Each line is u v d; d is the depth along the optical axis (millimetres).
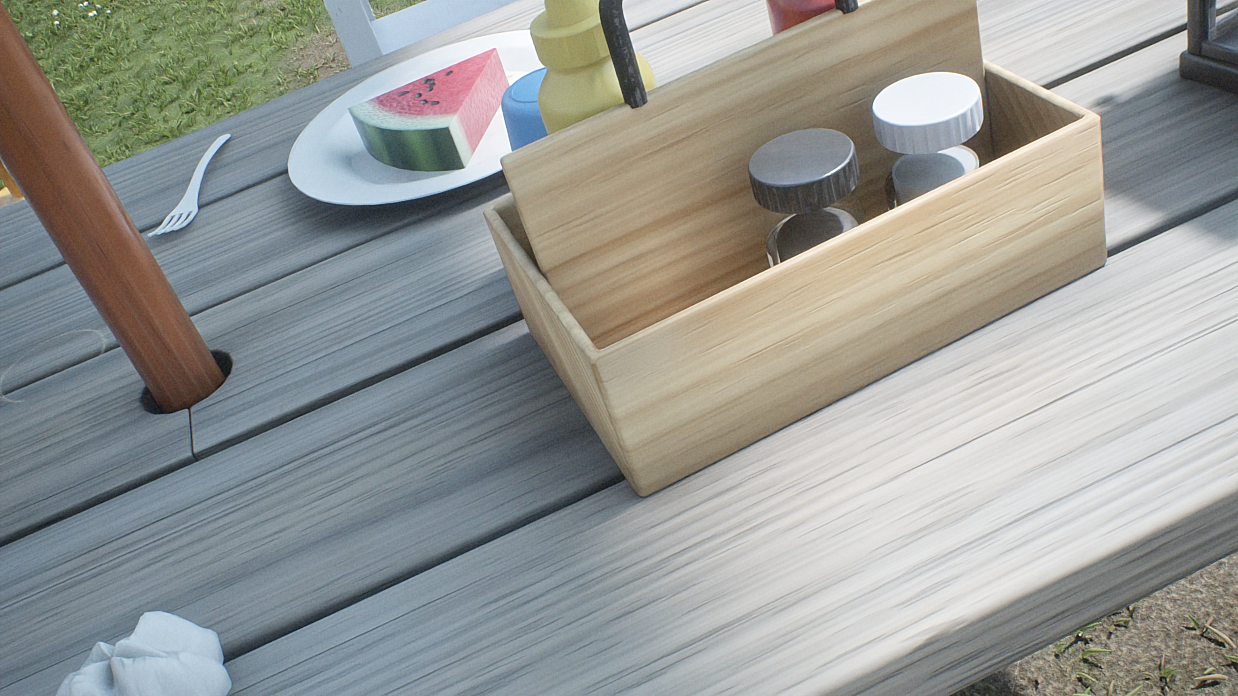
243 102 3116
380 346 658
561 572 493
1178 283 530
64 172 589
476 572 506
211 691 480
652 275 549
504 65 893
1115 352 507
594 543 501
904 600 438
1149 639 1272
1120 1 738
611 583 481
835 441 510
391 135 795
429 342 648
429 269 707
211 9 3863
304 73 3169
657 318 561
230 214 835
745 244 560
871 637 429
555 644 465
